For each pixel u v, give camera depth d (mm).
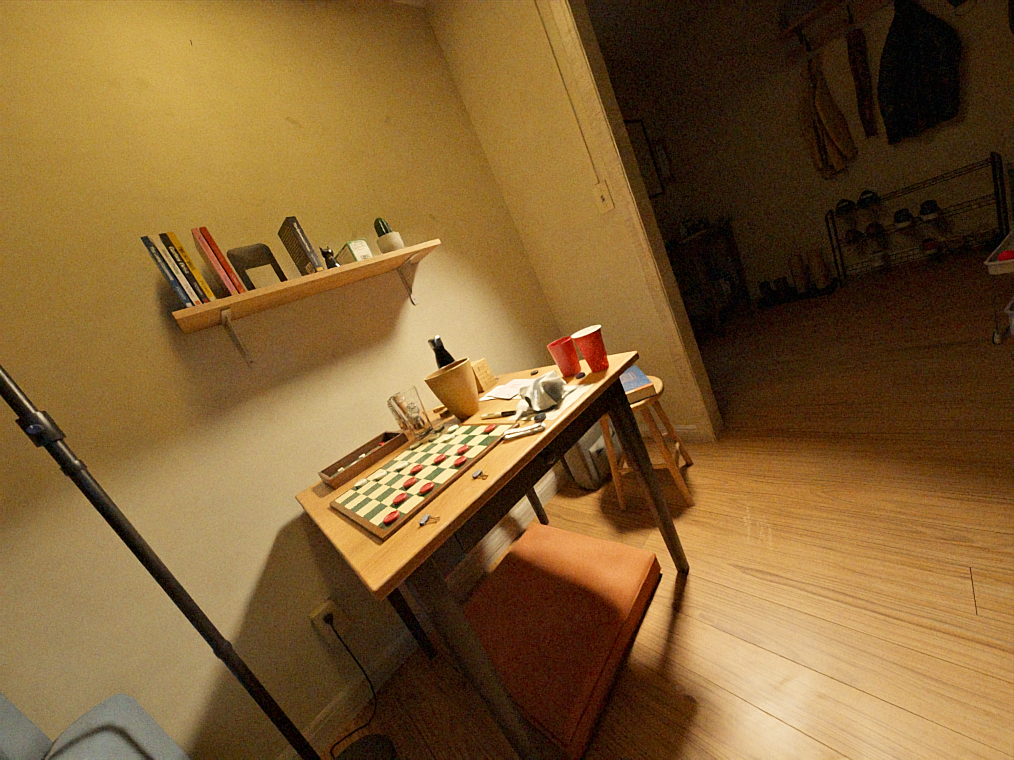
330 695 1110
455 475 677
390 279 1372
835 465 1225
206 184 1048
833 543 991
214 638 783
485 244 1686
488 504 667
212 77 1085
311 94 1260
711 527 1208
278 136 1181
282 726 841
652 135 3057
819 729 687
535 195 1659
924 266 2382
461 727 966
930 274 2238
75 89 904
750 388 1910
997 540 841
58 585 807
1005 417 1122
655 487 1026
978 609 747
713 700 792
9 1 853
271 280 1125
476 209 1674
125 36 973
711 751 721
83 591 828
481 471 655
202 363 1000
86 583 832
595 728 837
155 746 781
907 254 2464
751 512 1195
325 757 1053
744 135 2850
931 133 2257
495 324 1673
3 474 777
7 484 779
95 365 875
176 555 929
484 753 887
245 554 1016
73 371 853
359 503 759
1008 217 2210
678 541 1080
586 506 1592
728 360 2341
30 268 829
